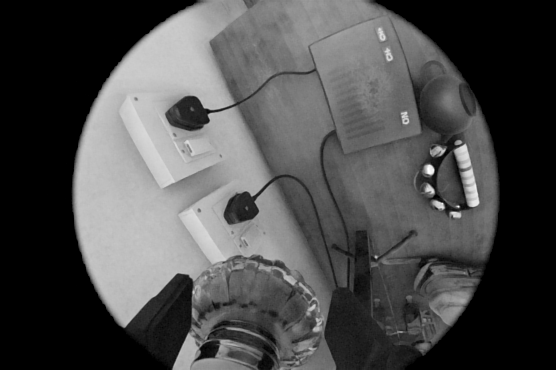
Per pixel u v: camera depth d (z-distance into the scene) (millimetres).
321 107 335
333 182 390
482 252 338
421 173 306
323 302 494
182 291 71
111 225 154
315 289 475
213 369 59
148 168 201
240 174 344
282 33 299
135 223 174
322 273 542
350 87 273
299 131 367
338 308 83
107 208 154
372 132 290
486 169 278
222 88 367
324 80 280
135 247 168
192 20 330
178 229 214
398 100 259
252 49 326
